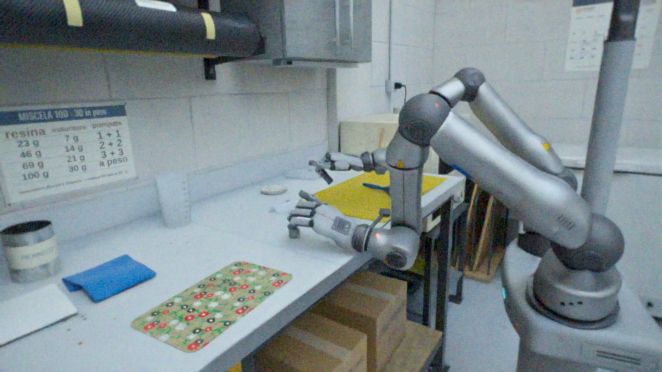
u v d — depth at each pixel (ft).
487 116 3.550
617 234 2.206
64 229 3.271
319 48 4.388
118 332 2.048
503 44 8.800
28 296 2.294
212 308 2.226
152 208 3.897
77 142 3.310
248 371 2.199
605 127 2.692
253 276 2.581
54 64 3.132
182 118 4.131
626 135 7.899
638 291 6.775
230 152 4.732
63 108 3.195
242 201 4.267
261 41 3.816
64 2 2.322
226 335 1.993
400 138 2.365
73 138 3.281
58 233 3.238
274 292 2.379
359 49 5.090
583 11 7.843
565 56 8.170
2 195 2.965
